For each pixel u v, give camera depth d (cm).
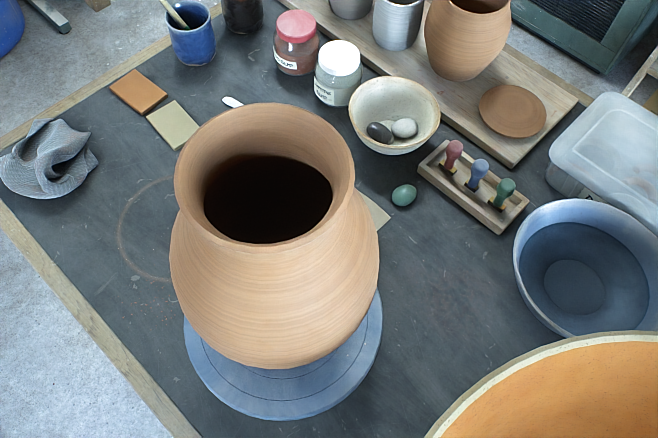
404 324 80.5
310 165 51.1
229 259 42.8
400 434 73.2
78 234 86.5
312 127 44.9
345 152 42.9
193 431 72.8
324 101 98.9
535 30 213.5
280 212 65.0
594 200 86.7
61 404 147.4
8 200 89.1
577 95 102.4
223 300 45.7
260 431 73.0
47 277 82.8
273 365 51.9
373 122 94.9
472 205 88.0
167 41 106.8
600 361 52.8
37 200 89.3
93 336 78.6
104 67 205.6
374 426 73.6
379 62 103.1
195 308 48.1
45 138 94.3
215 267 44.5
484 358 78.4
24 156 92.6
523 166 94.5
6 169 87.1
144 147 94.8
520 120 94.0
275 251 38.8
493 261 85.7
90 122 97.1
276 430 73.1
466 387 76.4
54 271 83.3
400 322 80.7
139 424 145.4
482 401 49.4
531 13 210.0
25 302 160.9
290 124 45.6
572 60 212.5
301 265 43.4
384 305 81.9
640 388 55.4
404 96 96.1
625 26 186.8
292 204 64.0
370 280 50.7
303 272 44.1
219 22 109.8
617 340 51.2
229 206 61.5
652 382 54.7
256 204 63.4
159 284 82.7
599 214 81.5
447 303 82.2
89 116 97.7
